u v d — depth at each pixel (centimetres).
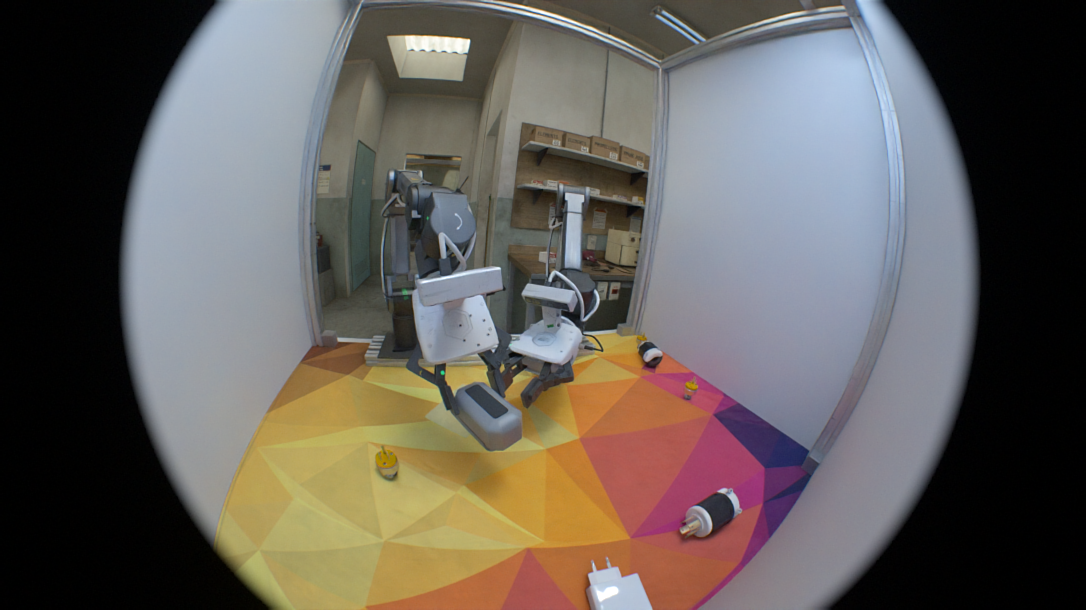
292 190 41.7
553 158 197.4
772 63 37.2
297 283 48.3
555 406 53.8
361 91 229.5
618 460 39.3
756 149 49.7
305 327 51.8
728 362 59.3
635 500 30.5
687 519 23.2
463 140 411.1
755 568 10.1
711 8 112.5
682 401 56.6
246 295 27.0
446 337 31.0
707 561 17.2
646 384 64.1
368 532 18.0
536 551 21.9
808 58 26.8
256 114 20.7
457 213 30.8
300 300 49.8
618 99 204.4
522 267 166.9
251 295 28.7
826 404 31.0
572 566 19.8
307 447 26.3
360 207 323.0
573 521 27.1
